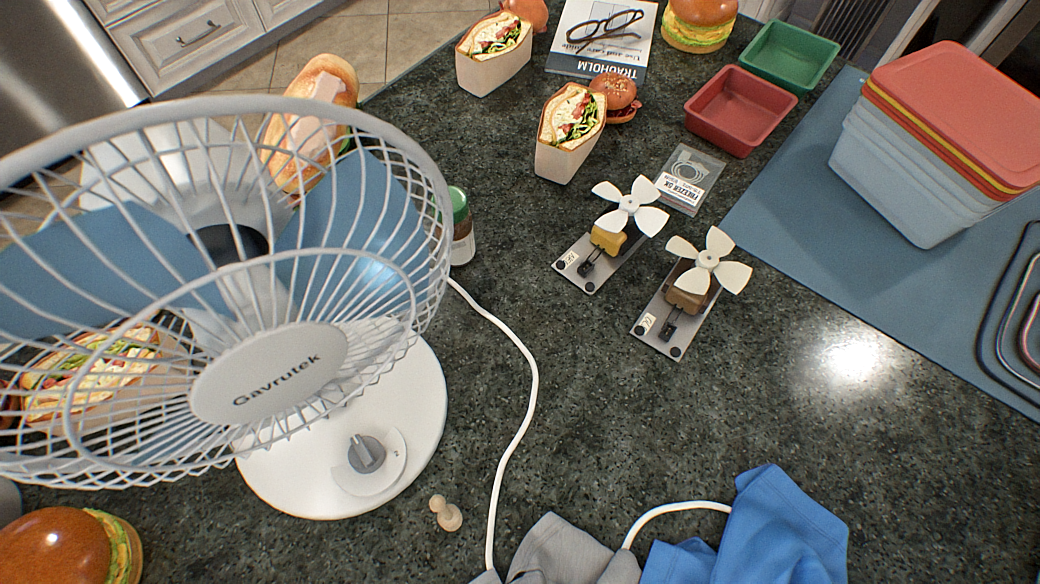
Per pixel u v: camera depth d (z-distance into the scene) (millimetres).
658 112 761
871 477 512
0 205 1796
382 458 480
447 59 812
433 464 511
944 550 481
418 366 540
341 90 655
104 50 1721
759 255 636
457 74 762
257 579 461
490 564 464
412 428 507
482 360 566
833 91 786
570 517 490
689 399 548
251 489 497
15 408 518
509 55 734
